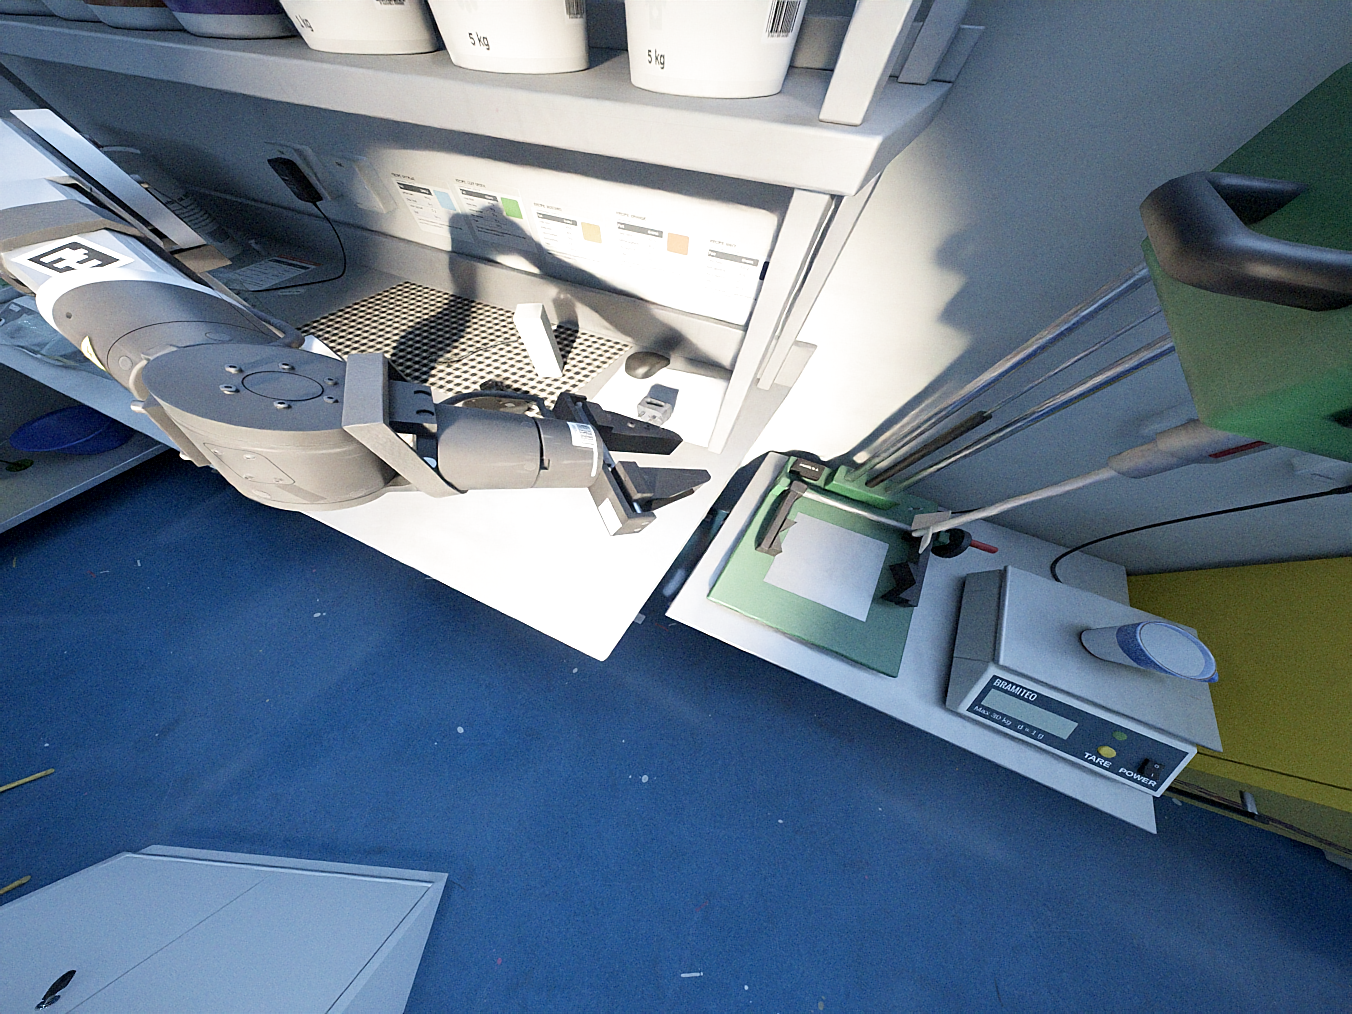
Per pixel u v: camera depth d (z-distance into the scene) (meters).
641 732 0.998
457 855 0.848
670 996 0.740
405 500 0.479
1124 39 0.252
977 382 0.425
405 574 1.237
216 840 0.850
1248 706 0.511
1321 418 0.128
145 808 0.878
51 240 0.132
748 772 0.954
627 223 0.520
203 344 0.120
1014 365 0.387
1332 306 0.127
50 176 0.141
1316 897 0.852
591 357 0.669
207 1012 0.516
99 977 0.549
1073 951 0.792
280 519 1.344
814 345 0.554
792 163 0.193
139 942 0.606
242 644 1.095
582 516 0.473
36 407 1.361
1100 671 0.512
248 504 1.377
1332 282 0.122
